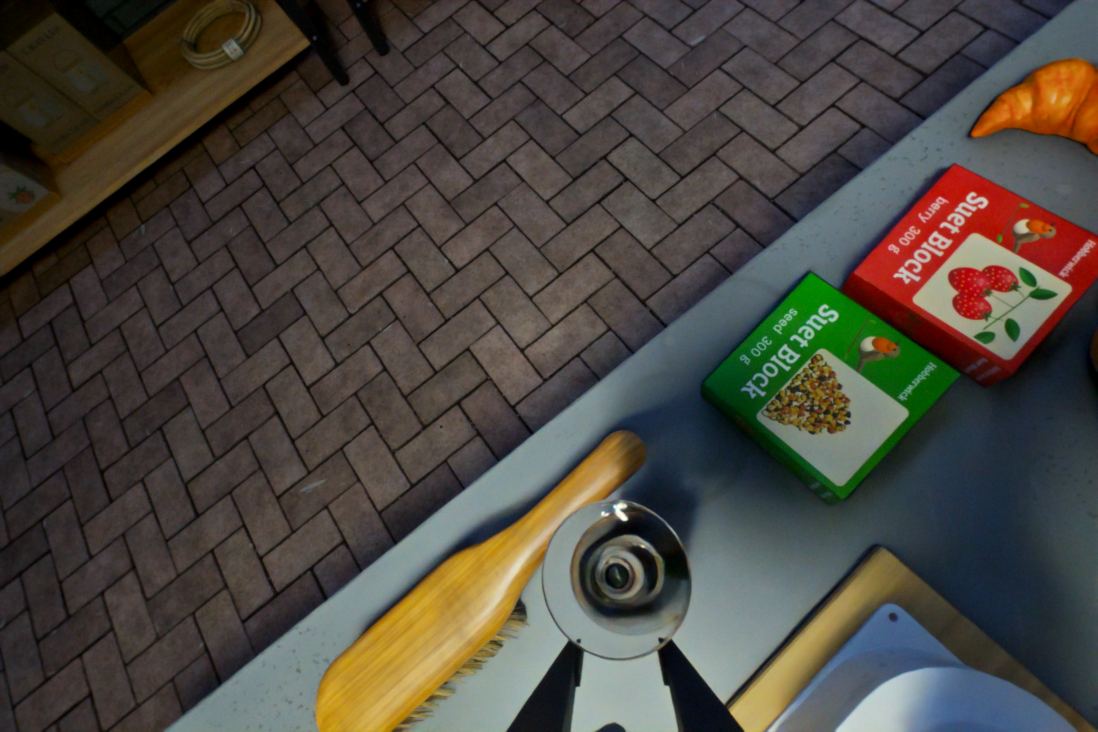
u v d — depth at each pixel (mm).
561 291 1450
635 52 1658
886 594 362
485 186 1615
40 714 1377
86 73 1616
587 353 1377
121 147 1715
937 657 315
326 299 1605
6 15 1533
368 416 1454
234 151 1894
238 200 1813
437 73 1806
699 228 1423
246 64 1716
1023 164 449
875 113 1423
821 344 402
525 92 1700
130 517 1507
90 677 1380
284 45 1706
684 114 1548
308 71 1946
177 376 1631
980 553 370
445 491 1340
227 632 1343
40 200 1664
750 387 403
